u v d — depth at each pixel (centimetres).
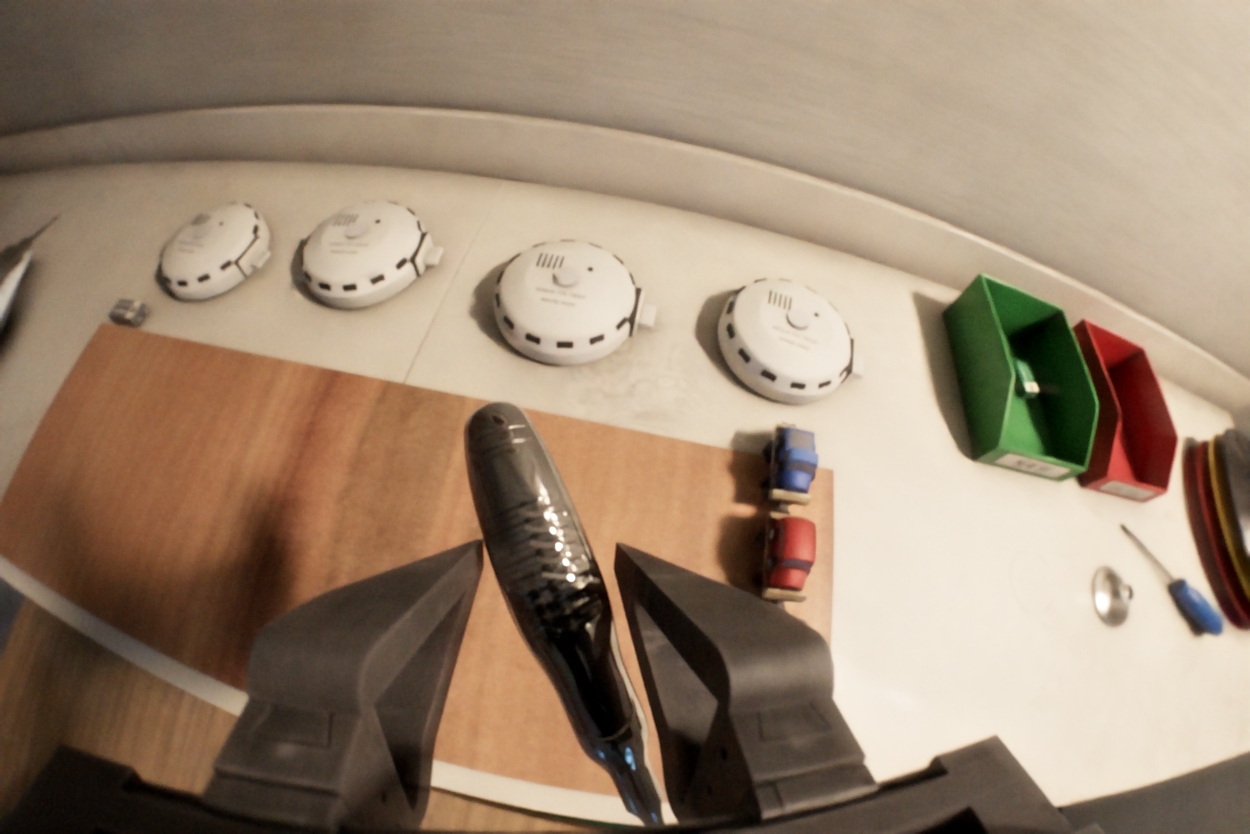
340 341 39.3
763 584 32.1
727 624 8.0
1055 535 39.7
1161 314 47.5
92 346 35.0
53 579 25.1
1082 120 31.9
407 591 8.5
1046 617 35.6
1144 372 45.3
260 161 50.1
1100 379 42.1
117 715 29.5
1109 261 44.1
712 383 42.0
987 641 34.2
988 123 35.9
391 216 41.5
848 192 46.0
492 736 27.5
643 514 35.8
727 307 43.1
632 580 12.2
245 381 36.1
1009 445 43.4
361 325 40.3
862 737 30.0
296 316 39.9
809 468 34.2
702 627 7.9
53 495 28.0
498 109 44.9
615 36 36.8
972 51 30.7
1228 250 35.4
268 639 5.7
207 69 38.7
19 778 22.8
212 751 30.7
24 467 28.3
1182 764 29.0
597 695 11.3
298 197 47.3
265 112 43.5
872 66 34.8
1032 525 39.9
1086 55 26.9
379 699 8.7
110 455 30.8
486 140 47.0
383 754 6.3
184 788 28.4
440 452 35.9
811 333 40.8
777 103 40.3
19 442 29.2
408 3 34.4
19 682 27.2
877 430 42.2
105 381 33.7
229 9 32.7
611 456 37.6
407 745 8.1
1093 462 41.8
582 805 26.4
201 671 25.6
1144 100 27.5
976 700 31.8
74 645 31.0
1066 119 32.5
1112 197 37.2
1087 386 40.4
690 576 10.8
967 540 38.3
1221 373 50.1
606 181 50.4
